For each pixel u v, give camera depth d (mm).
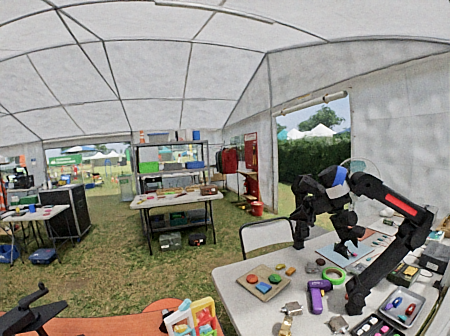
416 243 352
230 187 5886
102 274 1712
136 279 1688
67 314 1045
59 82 2673
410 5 564
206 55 3082
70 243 2356
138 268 1889
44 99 2909
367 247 835
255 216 3473
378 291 524
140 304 1340
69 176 6404
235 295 651
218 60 3252
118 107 4013
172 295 1483
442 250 518
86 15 1278
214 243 2466
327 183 453
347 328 403
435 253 523
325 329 433
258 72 3592
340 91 1855
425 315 320
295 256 889
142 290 1526
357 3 844
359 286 436
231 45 2948
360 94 1616
